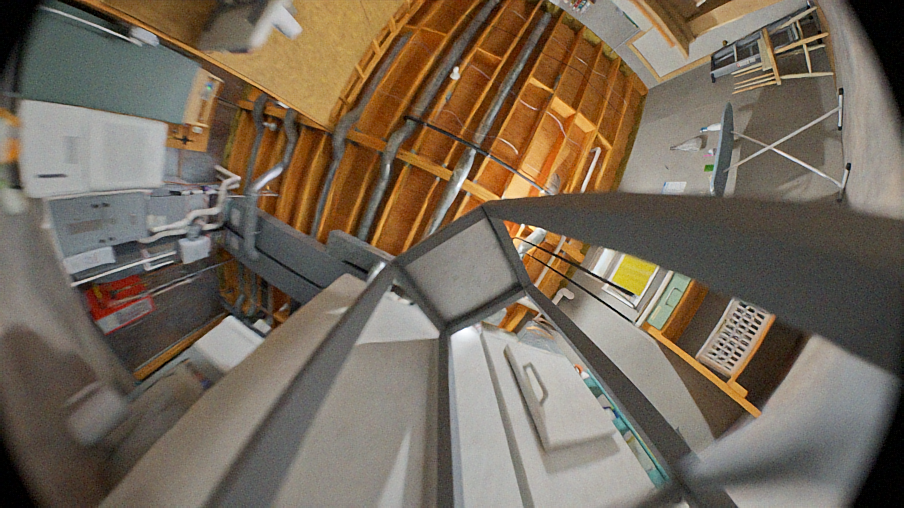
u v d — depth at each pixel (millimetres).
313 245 1907
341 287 608
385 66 1451
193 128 878
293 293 2068
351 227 2117
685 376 542
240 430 117
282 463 60
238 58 344
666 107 1047
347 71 1169
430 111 1843
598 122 1612
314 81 946
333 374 161
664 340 617
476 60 1589
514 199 295
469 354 609
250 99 1378
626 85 1442
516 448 299
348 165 1952
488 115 1680
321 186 2087
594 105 1709
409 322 631
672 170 1058
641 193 76
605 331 1445
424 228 2297
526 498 181
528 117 1848
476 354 625
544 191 1888
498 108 1658
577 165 1872
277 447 66
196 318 1728
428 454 242
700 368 346
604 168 1807
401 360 455
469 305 604
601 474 217
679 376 585
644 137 1458
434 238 498
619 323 1327
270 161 1909
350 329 228
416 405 344
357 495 130
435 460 234
